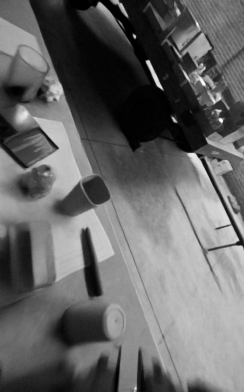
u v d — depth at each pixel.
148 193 2.144
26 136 0.427
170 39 1.969
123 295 0.446
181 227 2.377
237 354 2.132
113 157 1.941
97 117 2.022
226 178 5.041
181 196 2.745
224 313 2.289
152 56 1.731
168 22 2.201
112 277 0.444
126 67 3.236
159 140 2.992
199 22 5.075
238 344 2.234
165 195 2.411
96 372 0.089
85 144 1.716
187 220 2.574
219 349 1.928
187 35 2.044
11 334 0.280
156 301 1.570
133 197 1.913
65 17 2.398
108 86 2.486
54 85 0.482
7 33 0.510
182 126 1.625
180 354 1.527
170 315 1.622
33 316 0.307
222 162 4.585
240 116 2.073
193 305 1.910
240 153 2.917
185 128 1.610
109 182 1.743
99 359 0.116
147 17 1.750
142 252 1.685
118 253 0.486
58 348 0.314
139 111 2.175
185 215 2.592
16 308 0.296
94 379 0.072
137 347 0.418
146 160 2.421
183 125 1.618
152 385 0.072
